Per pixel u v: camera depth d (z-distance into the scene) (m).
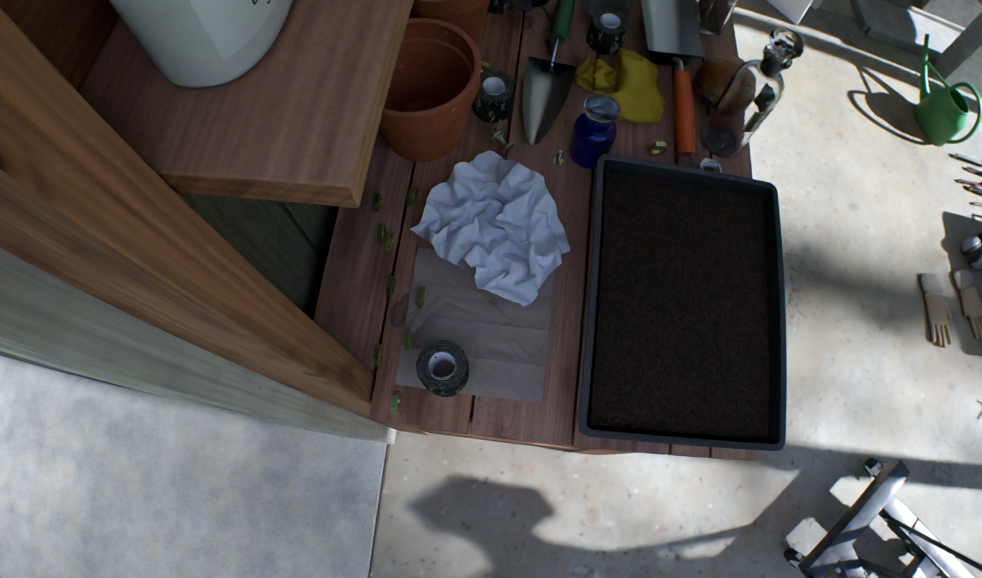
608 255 0.658
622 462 1.471
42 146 0.129
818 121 1.832
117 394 1.492
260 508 1.413
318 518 1.411
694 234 0.667
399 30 0.229
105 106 0.208
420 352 0.611
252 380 0.516
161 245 0.203
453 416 0.642
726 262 0.654
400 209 0.718
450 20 0.697
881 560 1.372
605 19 0.779
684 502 1.438
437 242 0.689
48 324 0.236
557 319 0.678
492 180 0.732
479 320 0.674
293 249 0.641
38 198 0.133
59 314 0.244
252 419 1.486
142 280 0.210
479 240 0.706
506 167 0.709
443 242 0.702
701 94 0.766
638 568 1.384
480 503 1.434
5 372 1.495
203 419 1.481
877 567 1.180
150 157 0.200
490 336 0.670
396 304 0.680
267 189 0.204
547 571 1.382
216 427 1.475
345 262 0.696
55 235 0.164
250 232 0.518
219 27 0.178
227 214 0.465
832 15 2.020
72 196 0.147
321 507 1.420
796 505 1.431
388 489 1.440
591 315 0.618
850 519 1.283
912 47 1.964
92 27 0.207
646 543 1.405
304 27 0.219
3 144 0.114
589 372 0.599
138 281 0.213
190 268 0.229
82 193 0.151
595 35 0.773
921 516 1.409
